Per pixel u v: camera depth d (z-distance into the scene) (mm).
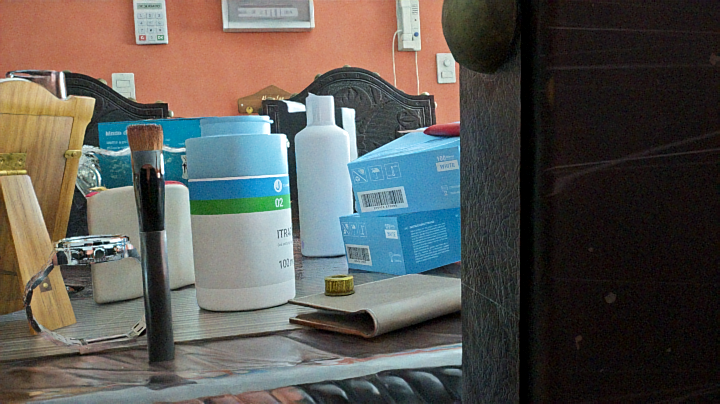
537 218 135
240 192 513
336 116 1172
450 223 656
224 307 519
